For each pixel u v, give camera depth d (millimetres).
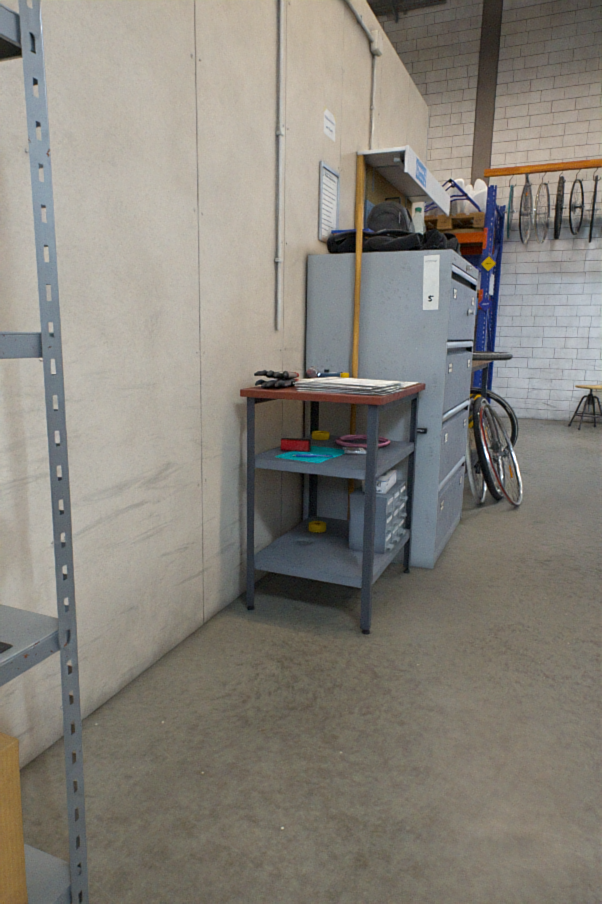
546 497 3858
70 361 1424
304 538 2418
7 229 1238
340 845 1206
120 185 1530
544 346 7422
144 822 1254
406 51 7499
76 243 1411
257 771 1401
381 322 2543
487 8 7090
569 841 1229
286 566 2129
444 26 7295
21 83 1242
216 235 1958
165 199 1701
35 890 969
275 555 2227
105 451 1561
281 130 2270
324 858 1176
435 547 2639
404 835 1232
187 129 1768
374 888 1115
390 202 3062
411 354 2516
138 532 1716
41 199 803
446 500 2810
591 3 6707
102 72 1444
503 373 7653
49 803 1301
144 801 1309
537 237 6772
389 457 2169
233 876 1134
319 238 2732
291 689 1723
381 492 2279
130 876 1132
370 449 1935
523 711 1645
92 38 1407
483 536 3078
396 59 3599
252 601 2202
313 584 2447
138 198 1596
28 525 1352
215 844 1203
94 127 1434
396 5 7462
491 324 7546
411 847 1204
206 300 1936
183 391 1861
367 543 1991
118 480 1618
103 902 1081
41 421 1360
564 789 1367
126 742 1493
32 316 1313
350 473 1979
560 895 1112
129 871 1142
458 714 1625
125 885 1114
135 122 1562
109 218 1504
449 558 2763
